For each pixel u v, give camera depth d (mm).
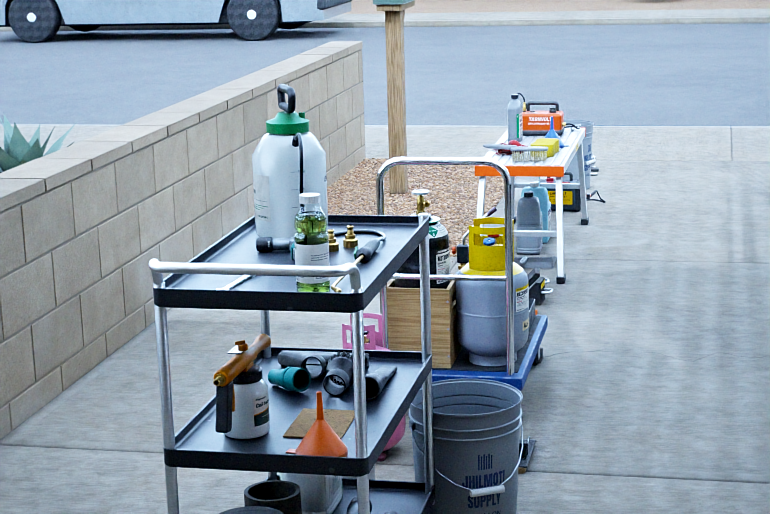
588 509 4197
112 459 4680
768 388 5159
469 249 4873
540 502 4255
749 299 6272
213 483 4463
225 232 7112
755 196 8337
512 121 7181
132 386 5380
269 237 3555
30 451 4769
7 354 4941
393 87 8562
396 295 4896
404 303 4897
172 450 3242
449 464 3927
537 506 4228
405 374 3774
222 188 7058
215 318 6222
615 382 5269
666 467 4484
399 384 3698
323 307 3097
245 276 3305
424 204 4905
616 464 4519
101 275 5688
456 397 4171
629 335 5817
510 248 4729
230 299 3136
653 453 4598
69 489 4450
